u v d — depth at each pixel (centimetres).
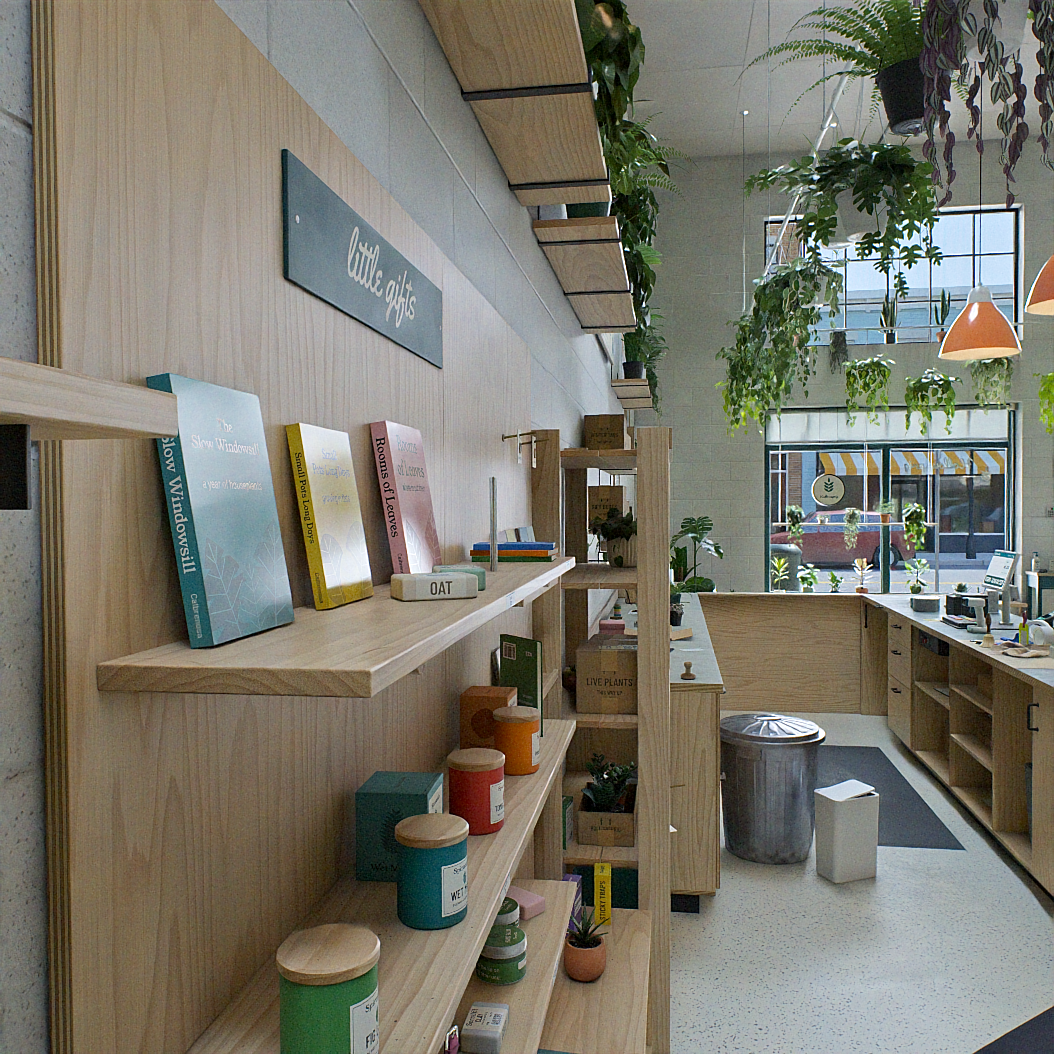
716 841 352.0
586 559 350.0
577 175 226.3
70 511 59.6
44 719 59.5
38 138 58.6
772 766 398.0
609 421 413.9
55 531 59.1
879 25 261.8
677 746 351.4
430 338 146.5
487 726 159.2
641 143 309.9
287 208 92.2
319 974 66.8
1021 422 952.2
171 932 71.5
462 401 171.7
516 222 245.0
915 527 963.1
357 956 69.0
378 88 129.4
